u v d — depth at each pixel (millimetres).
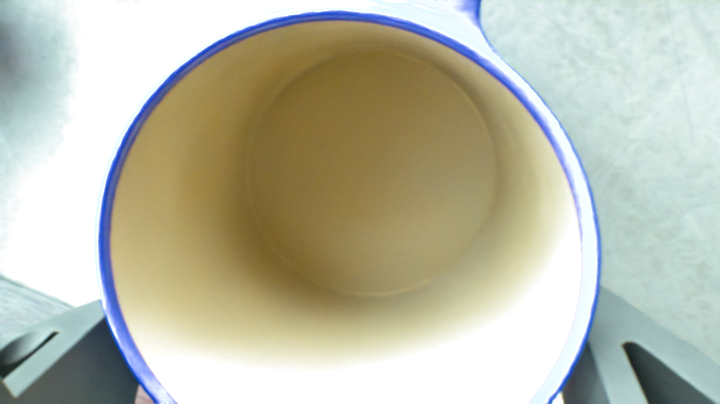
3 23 212
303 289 192
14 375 94
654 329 105
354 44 161
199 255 152
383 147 190
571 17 182
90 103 211
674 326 192
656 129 183
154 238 129
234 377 132
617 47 181
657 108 182
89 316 117
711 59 178
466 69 116
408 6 105
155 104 104
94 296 224
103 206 107
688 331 191
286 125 193
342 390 140
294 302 180
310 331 167
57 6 208
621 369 100
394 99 187
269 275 185
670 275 189
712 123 180
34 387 92
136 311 117
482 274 165
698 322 190
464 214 189
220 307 149
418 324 167
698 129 181
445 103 184
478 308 151
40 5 208
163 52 204
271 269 189
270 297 174
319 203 196
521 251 141
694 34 177
